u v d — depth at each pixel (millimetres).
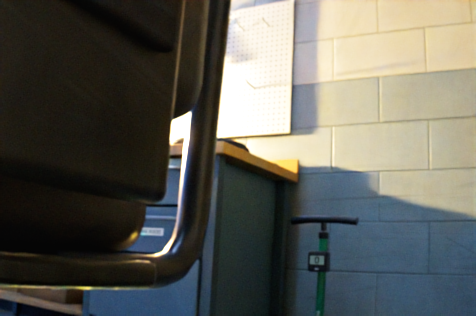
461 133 1929
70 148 223
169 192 1757
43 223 287
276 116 2310
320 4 2336
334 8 2298
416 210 1955
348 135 2150
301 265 2130
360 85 2168
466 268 1820
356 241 2043
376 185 2051
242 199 1916
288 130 2268
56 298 2093
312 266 1829
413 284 1901
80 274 279
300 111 2276
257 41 2438
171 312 1659
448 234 1878
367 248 2016
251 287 1948
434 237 1901
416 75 2060
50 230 293
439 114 1985
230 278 1814
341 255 2060
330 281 2058
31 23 205
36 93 207
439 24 2052
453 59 1998
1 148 191
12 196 265
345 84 2201
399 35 2127
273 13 2428
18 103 199
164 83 286
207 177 410
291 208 2204
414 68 2070
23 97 201
